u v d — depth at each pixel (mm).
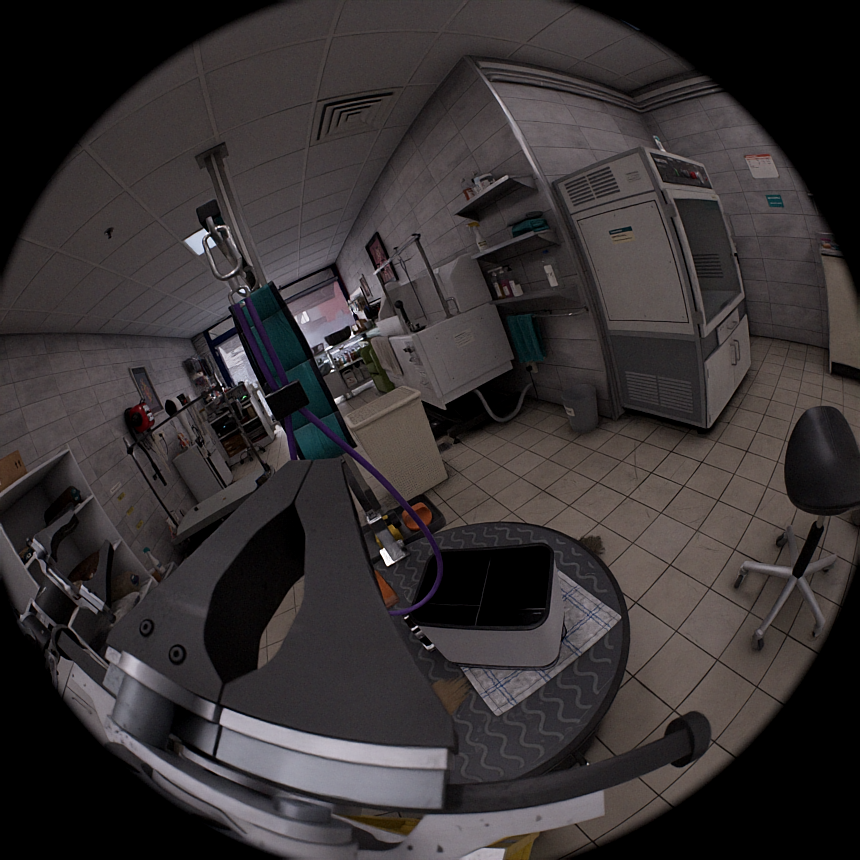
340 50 785
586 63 1083
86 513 1233
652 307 1357
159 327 3815
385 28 682
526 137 1326
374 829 242
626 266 1367
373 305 3758
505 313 2499
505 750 277
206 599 59
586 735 254
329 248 5295
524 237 1609
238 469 4652
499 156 1541
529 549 402
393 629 54
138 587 1337
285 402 277
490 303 2281
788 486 455
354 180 2783
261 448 4872
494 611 408
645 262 1247
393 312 3387
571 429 2094
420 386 2663
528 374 2655
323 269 6723
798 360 1318
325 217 3574
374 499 2064
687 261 1033
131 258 1673
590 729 259
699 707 441
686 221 1458
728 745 254
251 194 2043
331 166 2245
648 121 1573
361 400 5160
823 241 679
